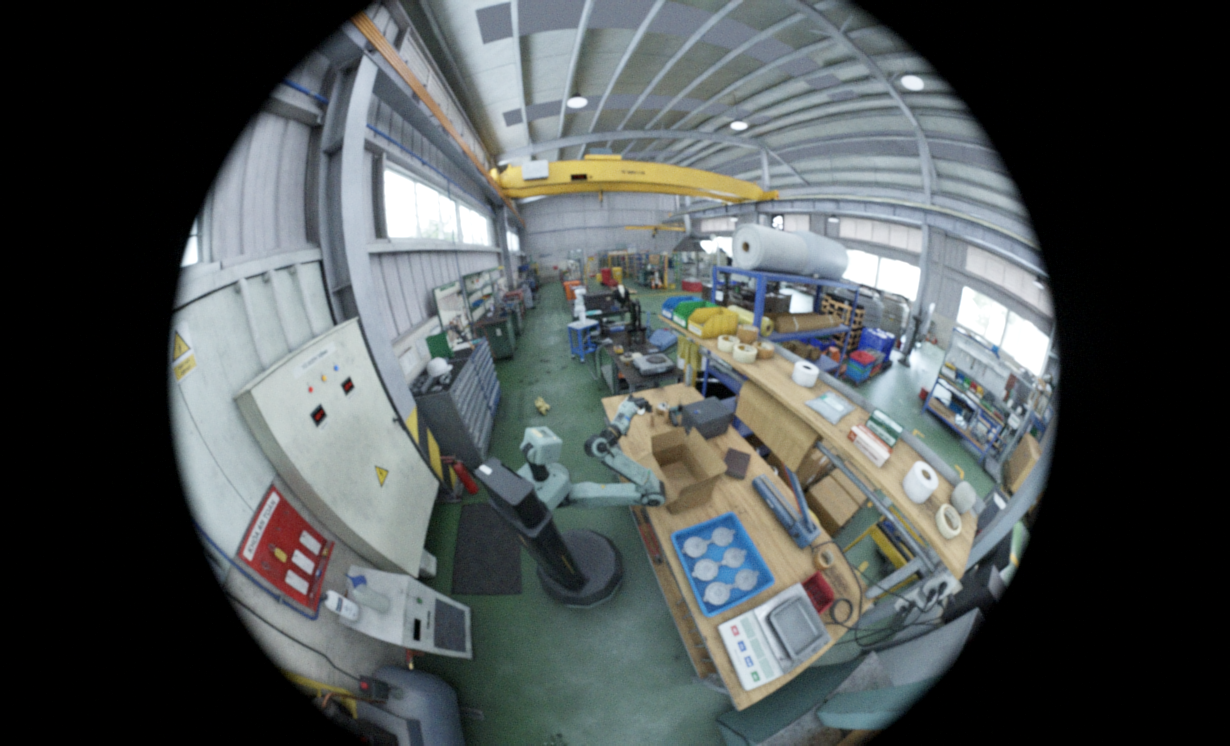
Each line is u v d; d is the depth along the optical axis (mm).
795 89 2464
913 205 2336
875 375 3317
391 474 1133
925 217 2040
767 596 594
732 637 464
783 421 791
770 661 323
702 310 1310
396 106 782
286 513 338
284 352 524
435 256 2970
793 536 748
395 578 661
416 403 1767
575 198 14565
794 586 526
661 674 730
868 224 6925
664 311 1593
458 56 1128
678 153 9816
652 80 3300
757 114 4521
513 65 1946
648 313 4300
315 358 639
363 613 402
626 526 1765
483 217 5595
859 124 2512
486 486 706
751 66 2095
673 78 3179
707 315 1334
